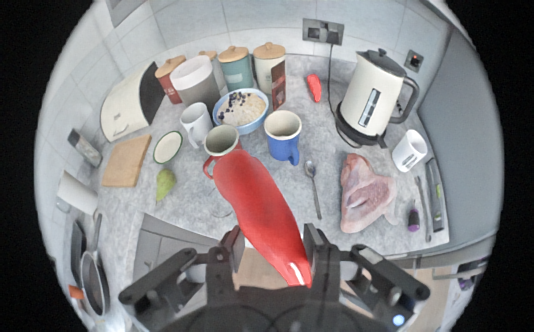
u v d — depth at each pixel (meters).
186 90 0.373
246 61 0.451
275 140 0.327
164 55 0.511
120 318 0.182
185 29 0.415
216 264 0.064
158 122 0.535
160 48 0.474
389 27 0.283
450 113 0.265
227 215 0.348
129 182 0.394
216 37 0.460
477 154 0.145
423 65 0.324
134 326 0.221
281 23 0.399
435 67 0.295
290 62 0.522
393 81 0.241
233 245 0.092
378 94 0.281
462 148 0.220
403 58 0.354
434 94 0.340
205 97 0.419
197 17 0.376
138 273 0.346
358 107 0.343
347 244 0.295
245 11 0.367
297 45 0.465
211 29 0.428
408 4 0.161
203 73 0.362
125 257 0.295
